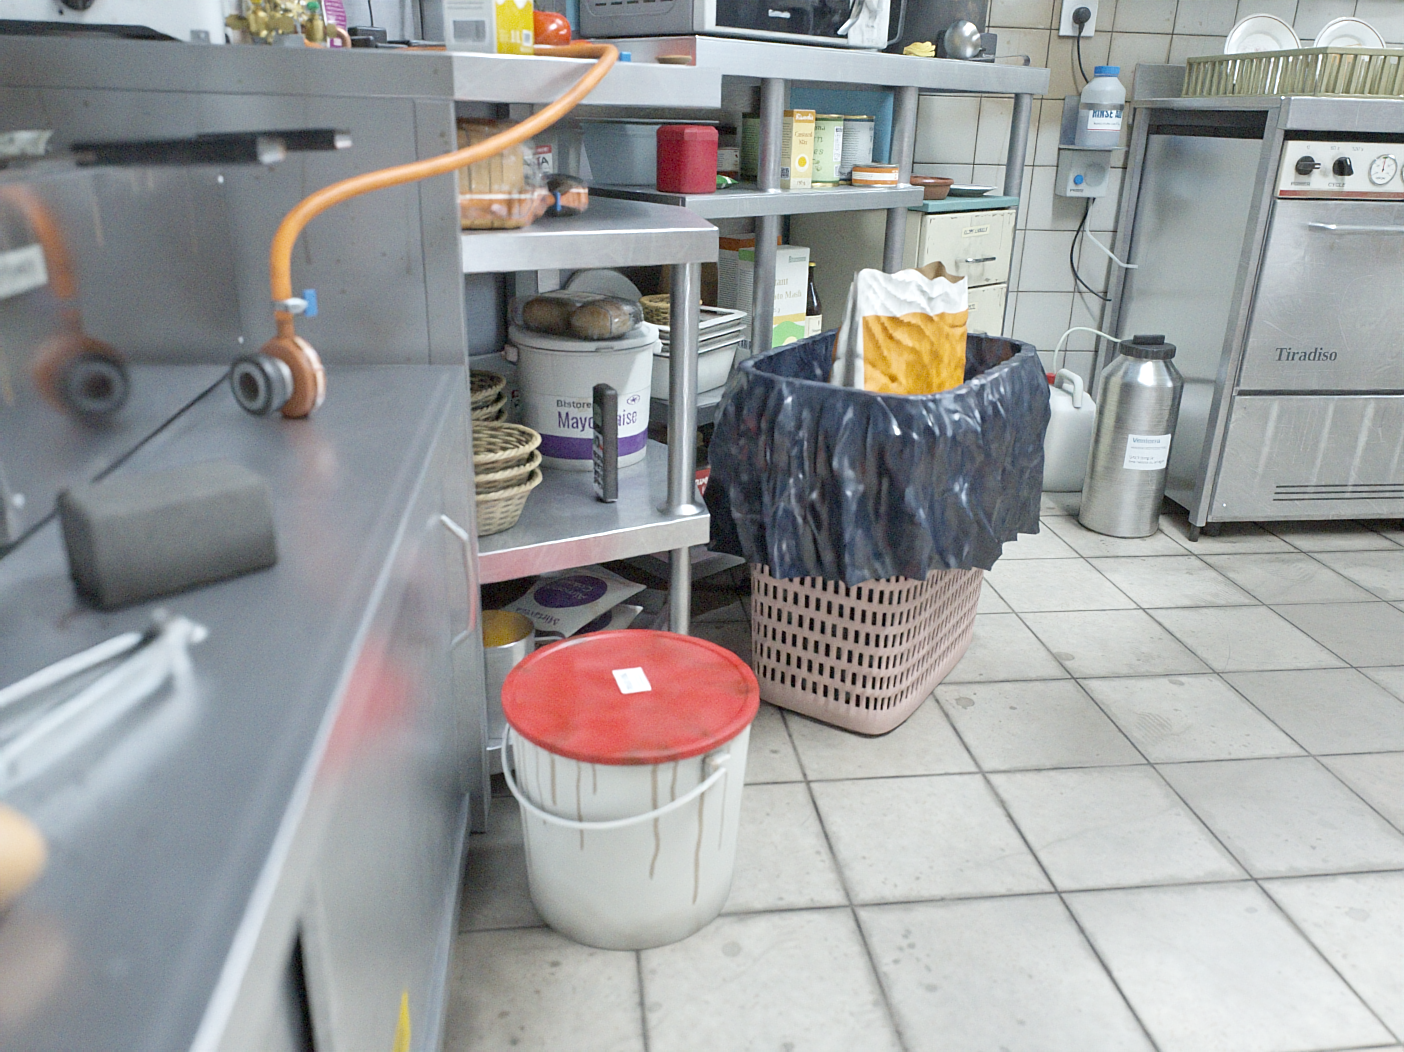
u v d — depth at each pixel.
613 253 1.258
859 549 1.416
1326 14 2.578
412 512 0.771
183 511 0.609
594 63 1.181
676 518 1.430
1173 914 1.255
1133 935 1.220
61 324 0.720
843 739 1.587
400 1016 0.846
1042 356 2.794
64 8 1.098
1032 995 1.132
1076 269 2.723
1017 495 1.625
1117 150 2.630
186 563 0.618
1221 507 2.333
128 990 0.346
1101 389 2.348
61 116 1.056
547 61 1.146
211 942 0.367
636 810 1.098
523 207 1.222
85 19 1.107
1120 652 1.872
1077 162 2.554
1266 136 2.095
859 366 1.493
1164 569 2.227
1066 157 2.576
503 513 1.343
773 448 1.441
